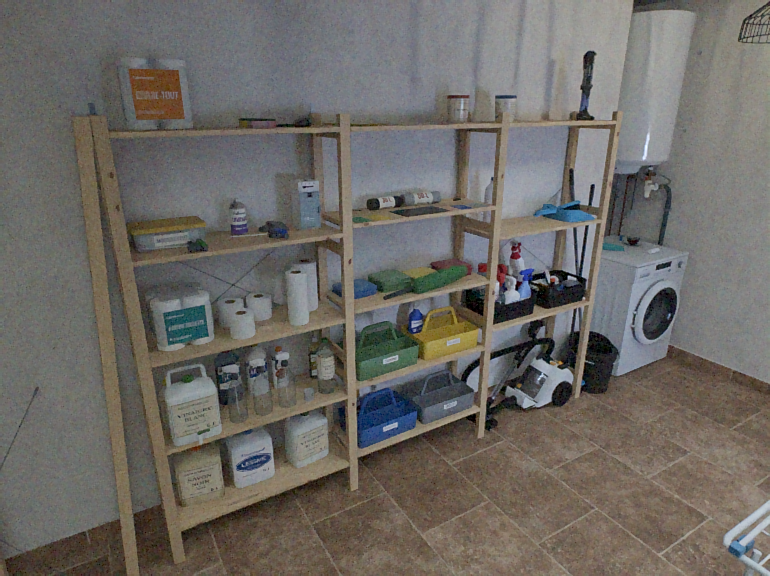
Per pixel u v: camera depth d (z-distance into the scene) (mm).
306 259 2260
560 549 2175
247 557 2141
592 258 2995
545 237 3157
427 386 2941
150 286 2028
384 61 2259
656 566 2093
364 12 2146
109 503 2208
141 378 1807
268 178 2145
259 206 2161
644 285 3368
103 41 1714
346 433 2415
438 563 2110
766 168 3130
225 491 2269
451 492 2499
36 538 2091
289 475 2367
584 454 2770
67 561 2125
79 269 1880
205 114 1945
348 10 2109
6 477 1962
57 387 1961
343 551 2168
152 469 2264
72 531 2160
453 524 2307
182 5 1801
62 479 2074
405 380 2902
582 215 2847
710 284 3540
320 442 2444
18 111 1653
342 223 2043
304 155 2197
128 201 1897
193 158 1969
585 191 3224
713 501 2437
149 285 2025
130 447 2182
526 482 2564
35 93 1662
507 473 2628
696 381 3504
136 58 1624
